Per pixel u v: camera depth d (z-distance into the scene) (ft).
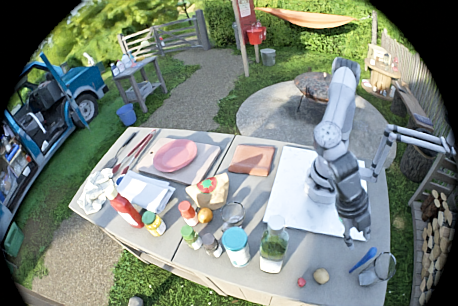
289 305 2.890
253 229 2.191
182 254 2.130
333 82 1.087
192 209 2.177
